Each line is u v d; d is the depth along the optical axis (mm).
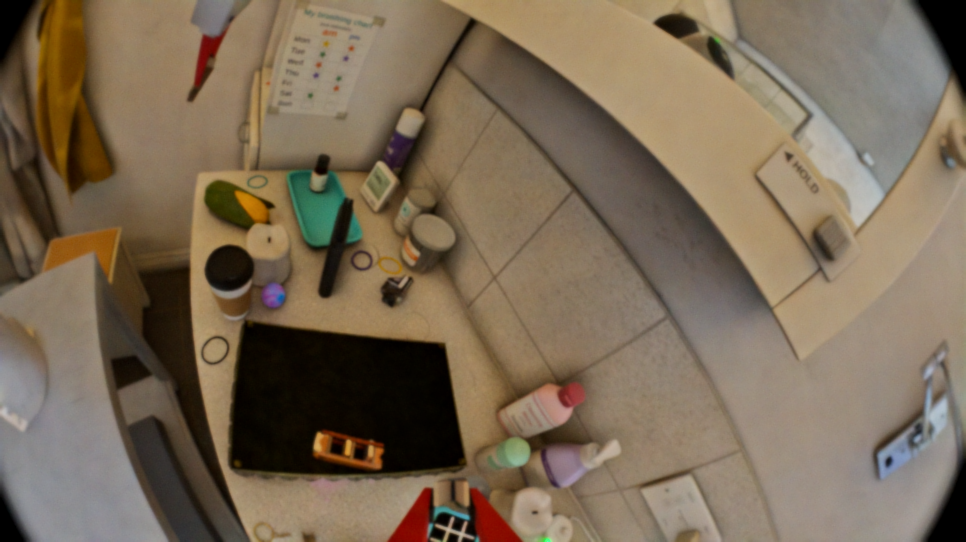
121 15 214
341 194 588
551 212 440
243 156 859
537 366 492
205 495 555
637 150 340
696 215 300
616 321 385
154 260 877
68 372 182
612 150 365
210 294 355
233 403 278
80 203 466
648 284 349
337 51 425
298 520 259
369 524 298
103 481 151
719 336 292
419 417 398
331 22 373
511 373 537
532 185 458
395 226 626
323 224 539
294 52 384
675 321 331
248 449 259
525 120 458
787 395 224
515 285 508
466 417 464
